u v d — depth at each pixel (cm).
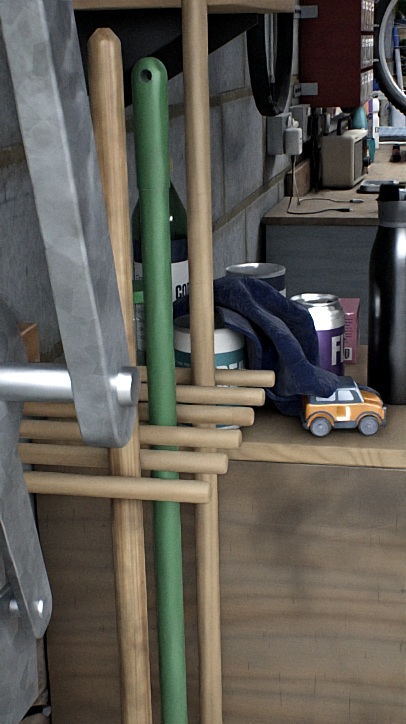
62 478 83.6
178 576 99.0
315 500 115.8
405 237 121.5
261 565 119.1
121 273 80.1
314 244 256.1
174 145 178.3
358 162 326.4
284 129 263.6
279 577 119.0
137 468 84.6
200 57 99.8
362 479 114.1
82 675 127.4
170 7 107.7
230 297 118.2
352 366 141.4
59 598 125.4
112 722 128.3
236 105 225.9
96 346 47.4
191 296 105.7
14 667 61.4
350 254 255.0
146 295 92.2
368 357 127.3
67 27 41.9
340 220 253.0
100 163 78.0
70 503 121.9
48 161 42.9
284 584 119.1
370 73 346.3
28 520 58.2
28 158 43.0
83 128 44.1
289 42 243.1
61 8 41.2
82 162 44.1
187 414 98.6
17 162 115.4
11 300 115.1
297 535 117.3
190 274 105.2
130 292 81.0
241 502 117.6
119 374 49.8
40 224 44.6
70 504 121.9
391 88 437.6
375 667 119.4
